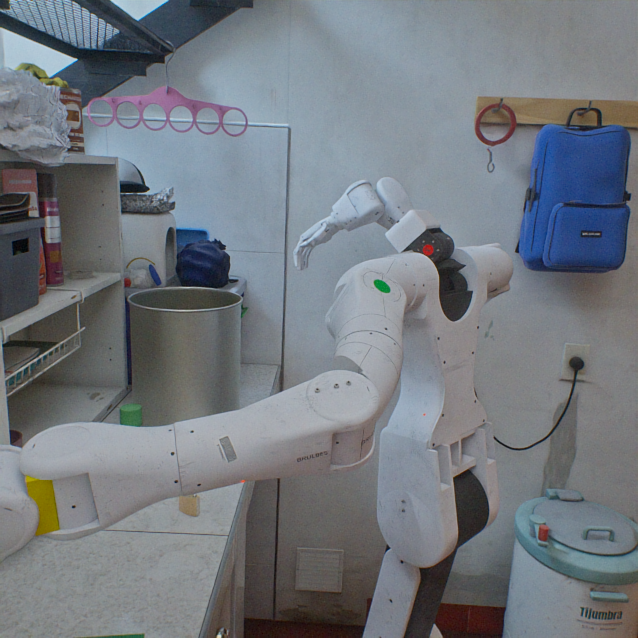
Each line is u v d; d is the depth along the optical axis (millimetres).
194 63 1709
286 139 1744
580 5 1636
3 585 894
